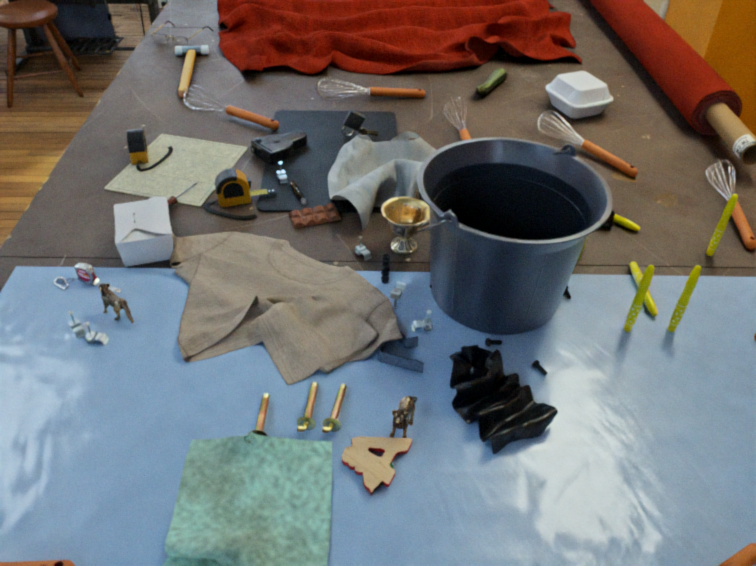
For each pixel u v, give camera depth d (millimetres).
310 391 1016
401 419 937
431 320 1161
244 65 1952
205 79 1880
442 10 2193
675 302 1216
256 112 1734
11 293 1178
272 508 874
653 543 855
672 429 996
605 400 1036
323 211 1384
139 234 1219
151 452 938
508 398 1026
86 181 1465
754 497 909
